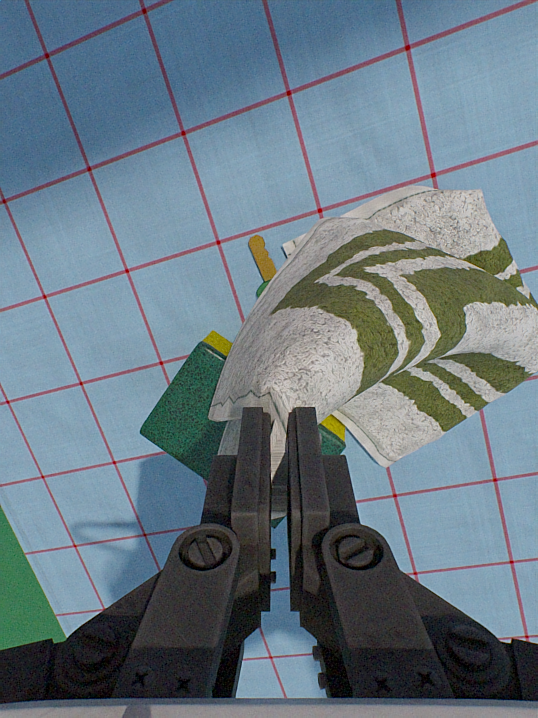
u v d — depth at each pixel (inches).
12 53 10.34
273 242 10.60
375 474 11.87
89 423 12.86
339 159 9.87
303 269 8.23
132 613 3.13
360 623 2.83
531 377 10.52
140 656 2.66
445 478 11.58
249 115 9.91
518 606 12.30
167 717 2.14
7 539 14.69
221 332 11.44
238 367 7.02
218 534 3.51
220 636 2.81
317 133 9.79
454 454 11.36
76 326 12.06
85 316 11.93
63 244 11.46
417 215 9.31
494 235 9.19
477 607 12.51
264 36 9.43
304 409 4.77
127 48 9.92
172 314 11.52
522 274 9.93
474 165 9.48
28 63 10.35
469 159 9.47
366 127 9.61
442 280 7.06
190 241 10.91
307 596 3.52
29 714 2.16
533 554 11.79
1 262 11.88
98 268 11.49
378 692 2.51
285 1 9.20
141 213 10.91
